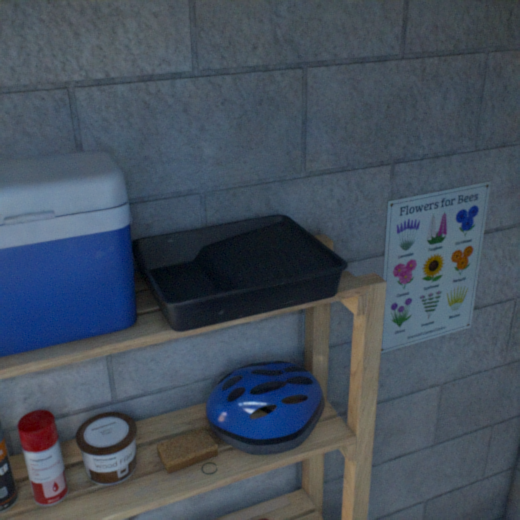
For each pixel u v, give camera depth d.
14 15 1.000
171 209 1.238
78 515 1.151
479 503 2.096
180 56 1.128
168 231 1.254
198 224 1.275
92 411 1.351
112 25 1.063
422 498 1.956
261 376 1.300
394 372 1.679
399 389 1.713
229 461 1.269
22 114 1.062
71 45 1.050
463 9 1.321
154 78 1.128
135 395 1.382
